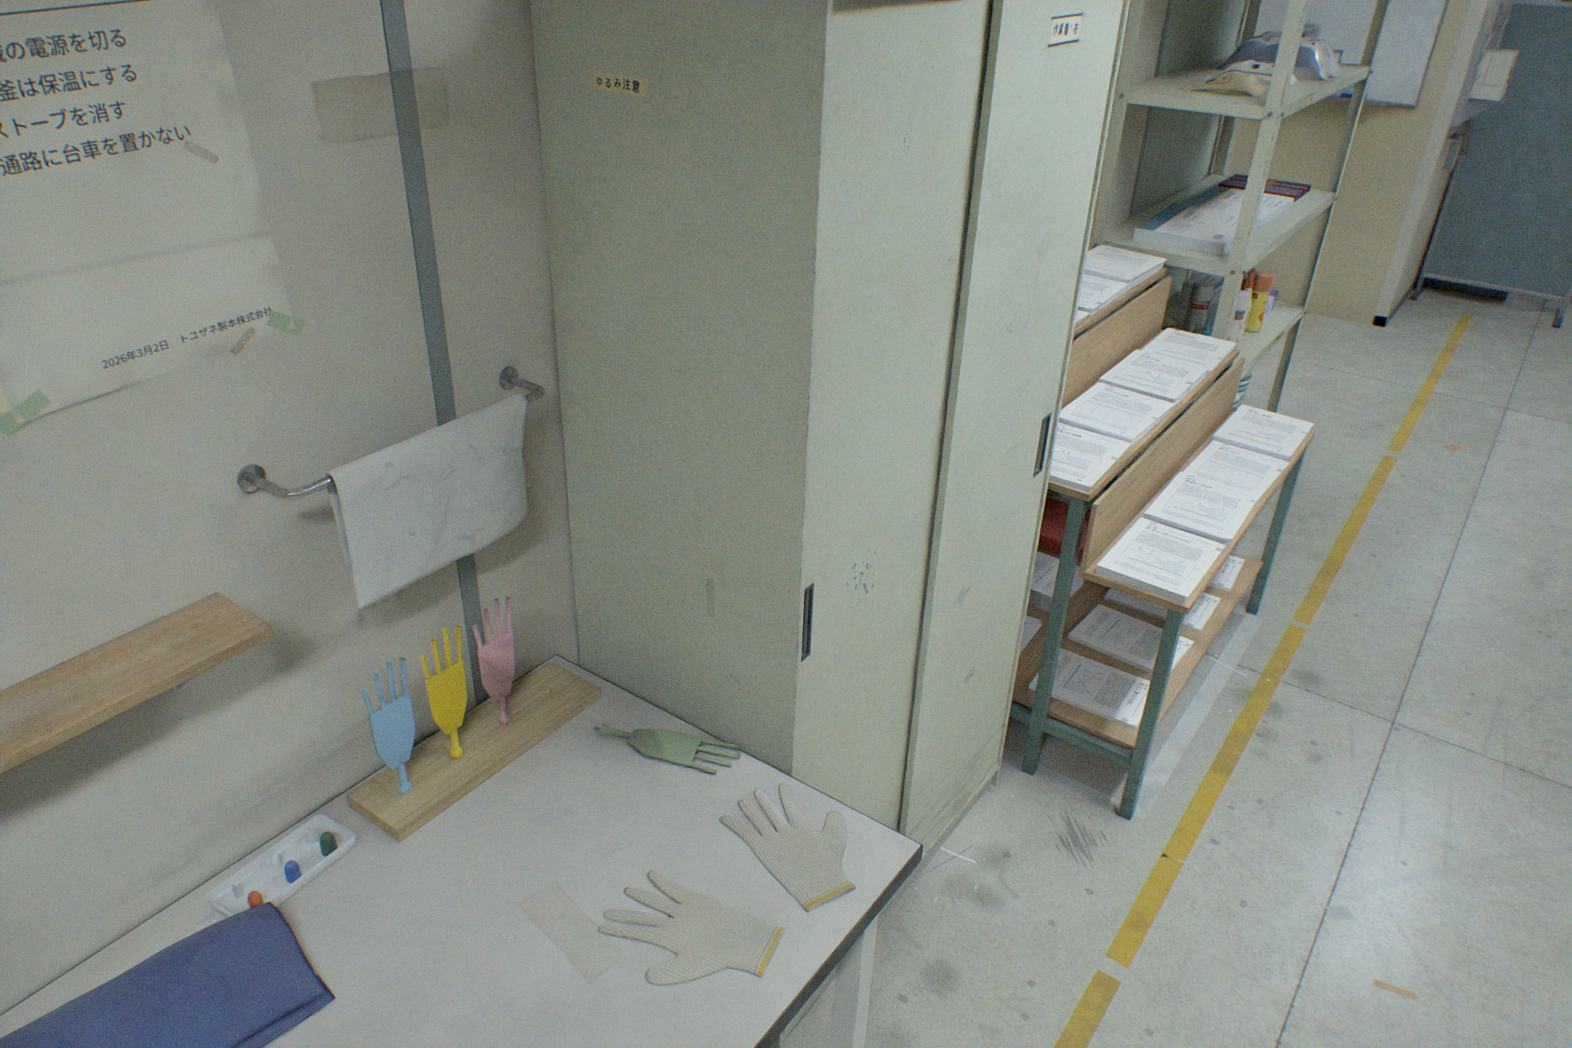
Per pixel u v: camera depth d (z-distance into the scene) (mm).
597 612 1797
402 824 1454
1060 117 1737
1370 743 2819
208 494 1236
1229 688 3000
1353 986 2180
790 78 1201
